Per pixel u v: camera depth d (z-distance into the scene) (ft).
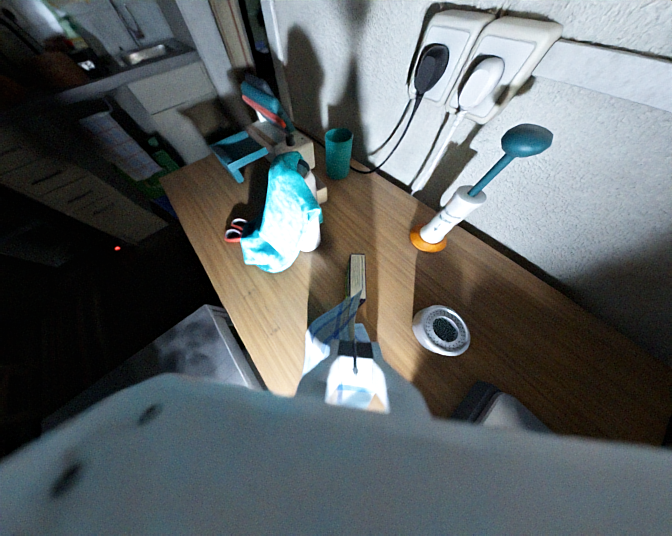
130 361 1.185
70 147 3.227
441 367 0.793
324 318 0.670
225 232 1.181
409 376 0.784
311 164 1.421
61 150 2.933
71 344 3.617
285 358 0.845
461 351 0.732
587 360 0.770
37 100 2.353
